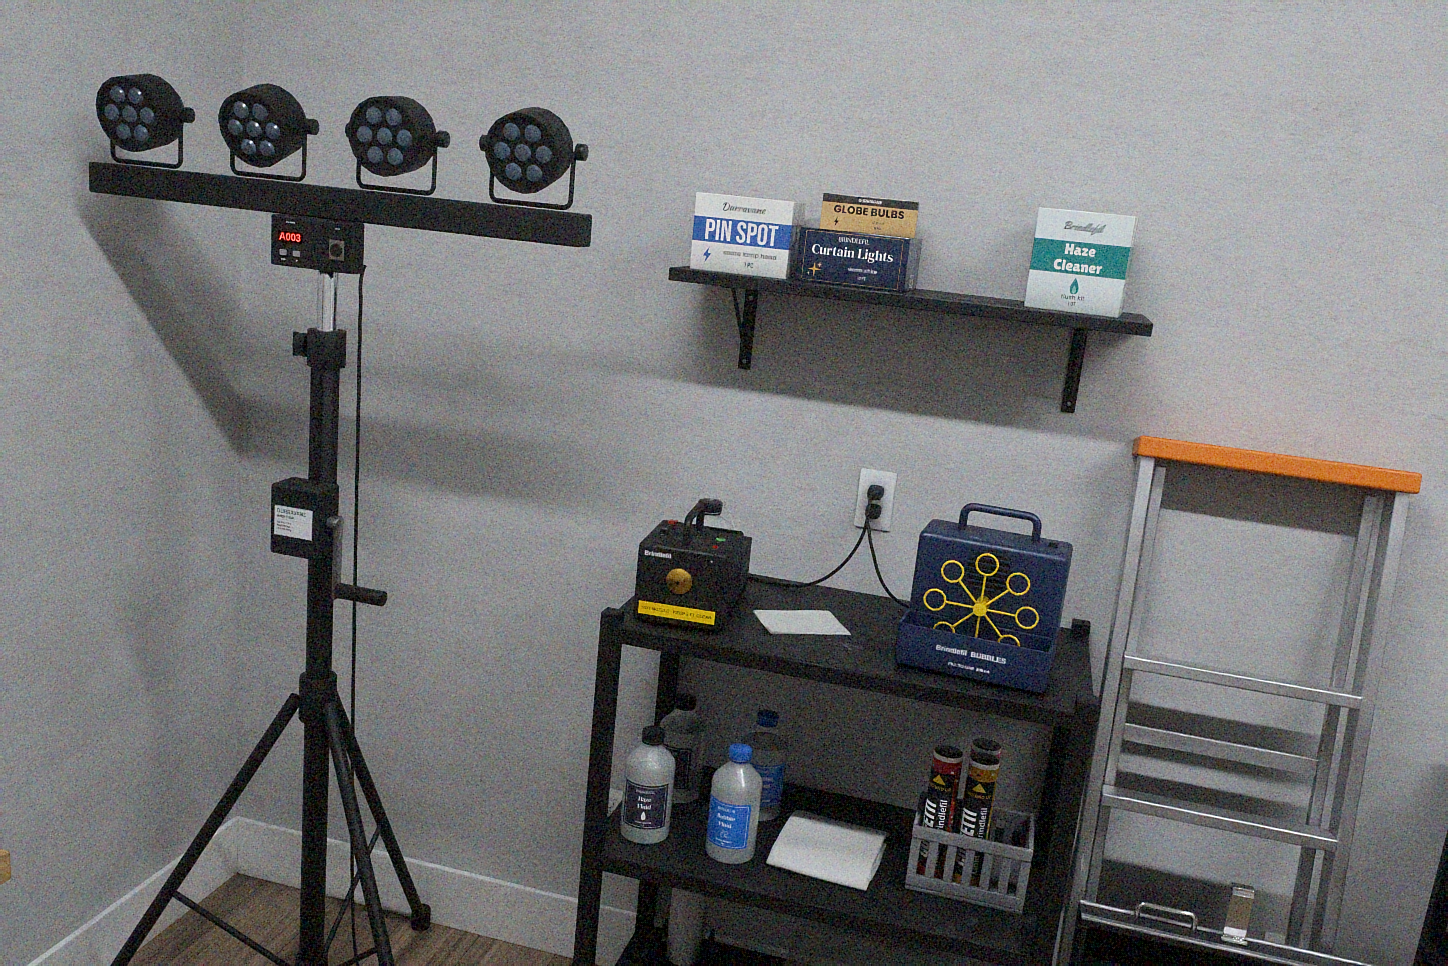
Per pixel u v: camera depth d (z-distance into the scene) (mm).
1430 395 2046
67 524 2207
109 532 2314
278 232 1951
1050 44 2089
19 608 2128
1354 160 2006
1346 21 1970
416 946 2673
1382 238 2018
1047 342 2186
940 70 2142
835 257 2081
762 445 2358
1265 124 2029
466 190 2410
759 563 2407
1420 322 2028
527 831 2665
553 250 2389
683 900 2315
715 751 2512
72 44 2053
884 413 2286
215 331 2524
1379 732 2173
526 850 2676
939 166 2174
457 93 2375
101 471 2270
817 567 2378
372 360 2536
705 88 2252
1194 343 2124
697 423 2383
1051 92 2103
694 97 2260
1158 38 2045
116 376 2270
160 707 2537
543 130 1811
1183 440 2160
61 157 2067
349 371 2555
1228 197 2065
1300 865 2110
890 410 2282
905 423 2280
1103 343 2162
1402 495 1999
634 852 2146
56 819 2294
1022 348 2199
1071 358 2176
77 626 2270
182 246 2389
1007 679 1916
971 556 1975
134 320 2293
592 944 2173
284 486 2004
